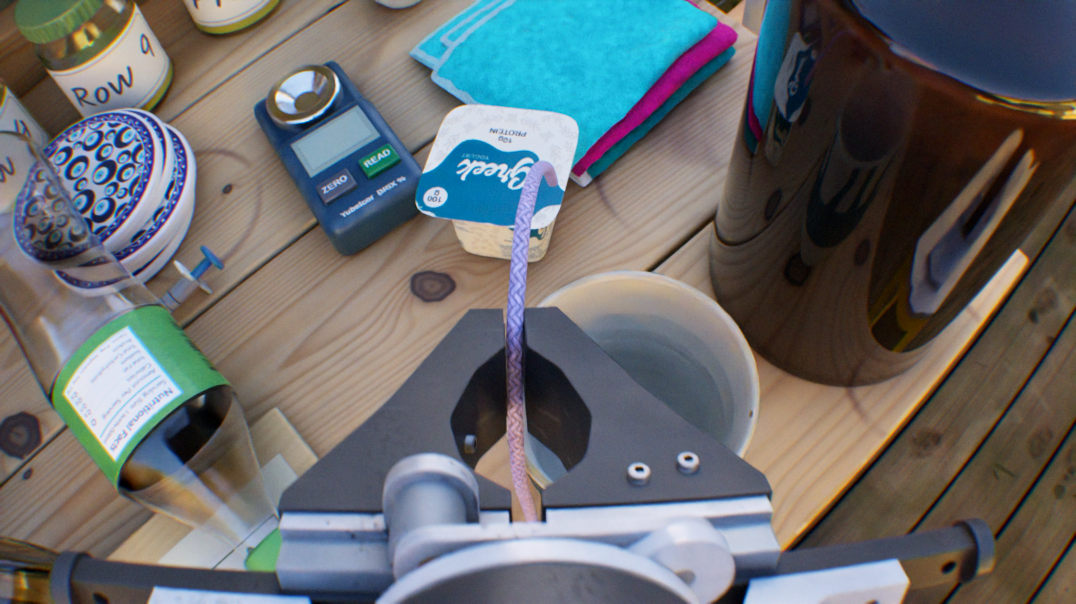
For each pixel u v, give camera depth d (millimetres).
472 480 125
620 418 155
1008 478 1100
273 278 373
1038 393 1156
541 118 338
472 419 174
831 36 181
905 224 211
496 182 324
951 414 1160
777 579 123
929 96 167
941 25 159
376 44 438
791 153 228
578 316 260
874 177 202
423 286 364
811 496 306
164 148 374
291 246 381
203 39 459
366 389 343
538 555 99
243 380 350
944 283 234
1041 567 1026
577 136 331
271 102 389
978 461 1120
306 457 322
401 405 159
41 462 338
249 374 351
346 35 445
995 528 1067
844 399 323
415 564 109
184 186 372
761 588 121
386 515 125
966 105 162
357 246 366
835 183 217
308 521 127
